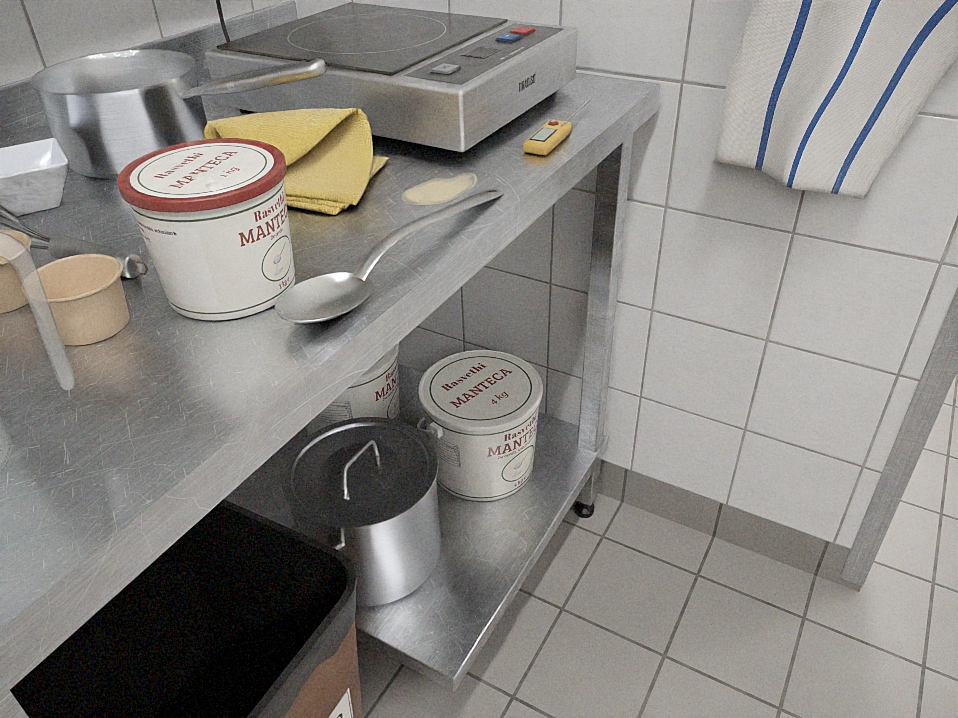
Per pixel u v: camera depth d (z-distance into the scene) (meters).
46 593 0.417
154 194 0.571
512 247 1.439
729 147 1.051
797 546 1.474
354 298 0.647
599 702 1.292
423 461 1.208
